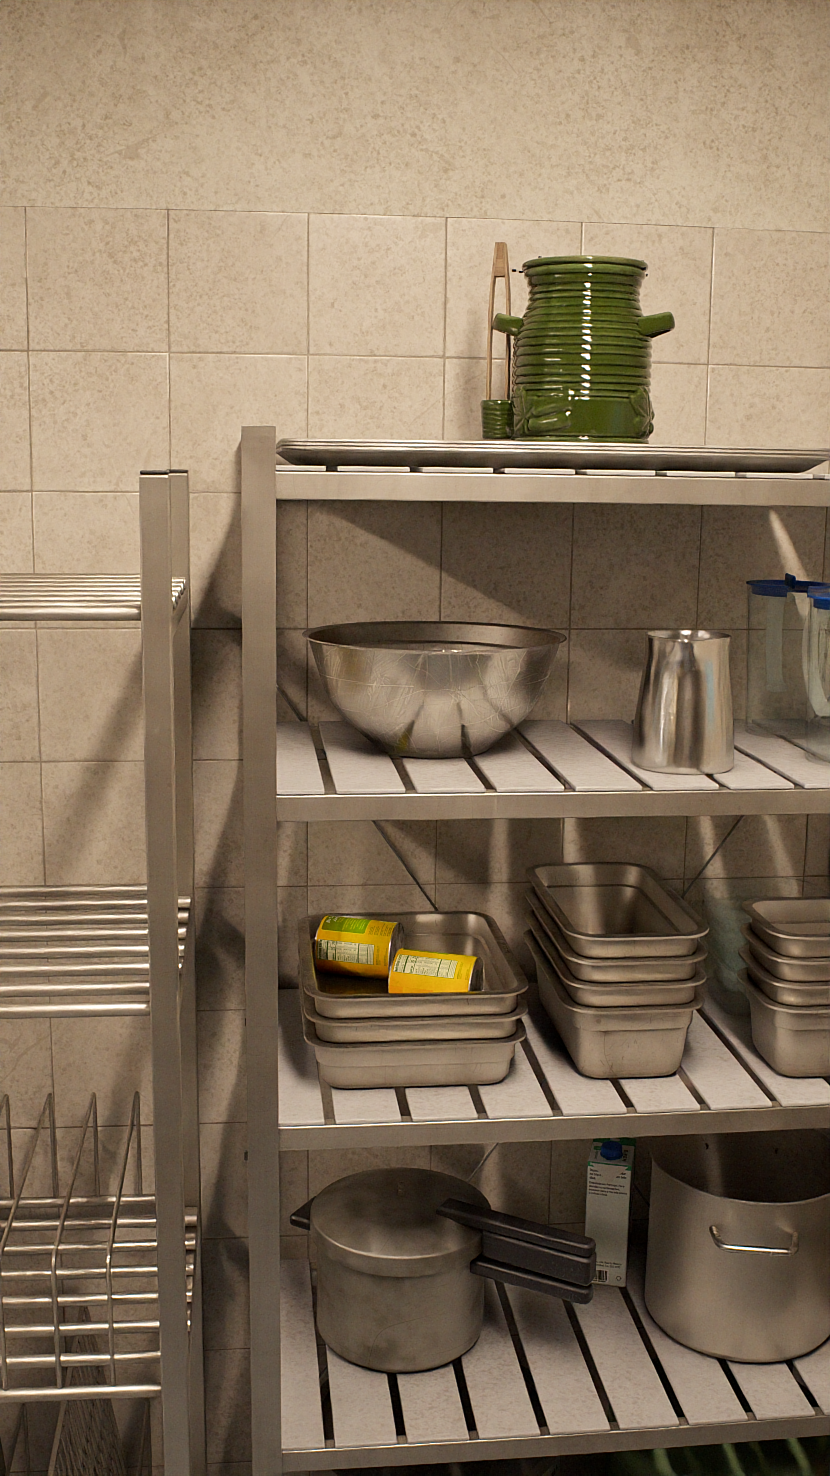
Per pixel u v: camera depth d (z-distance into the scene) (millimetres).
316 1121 1614
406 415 1913
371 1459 1702
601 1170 2009
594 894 1978
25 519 1885
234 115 1819
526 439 1688
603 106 1865
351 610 1952
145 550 1424
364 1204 1875
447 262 1882
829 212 1922
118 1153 2060
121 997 2018
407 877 2030
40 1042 2017
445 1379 1823
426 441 1504
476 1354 1877
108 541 1901
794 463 1559
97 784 1959
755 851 2079
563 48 1846
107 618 1446
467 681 1625
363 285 1876
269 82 1816
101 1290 2097
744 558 1998
